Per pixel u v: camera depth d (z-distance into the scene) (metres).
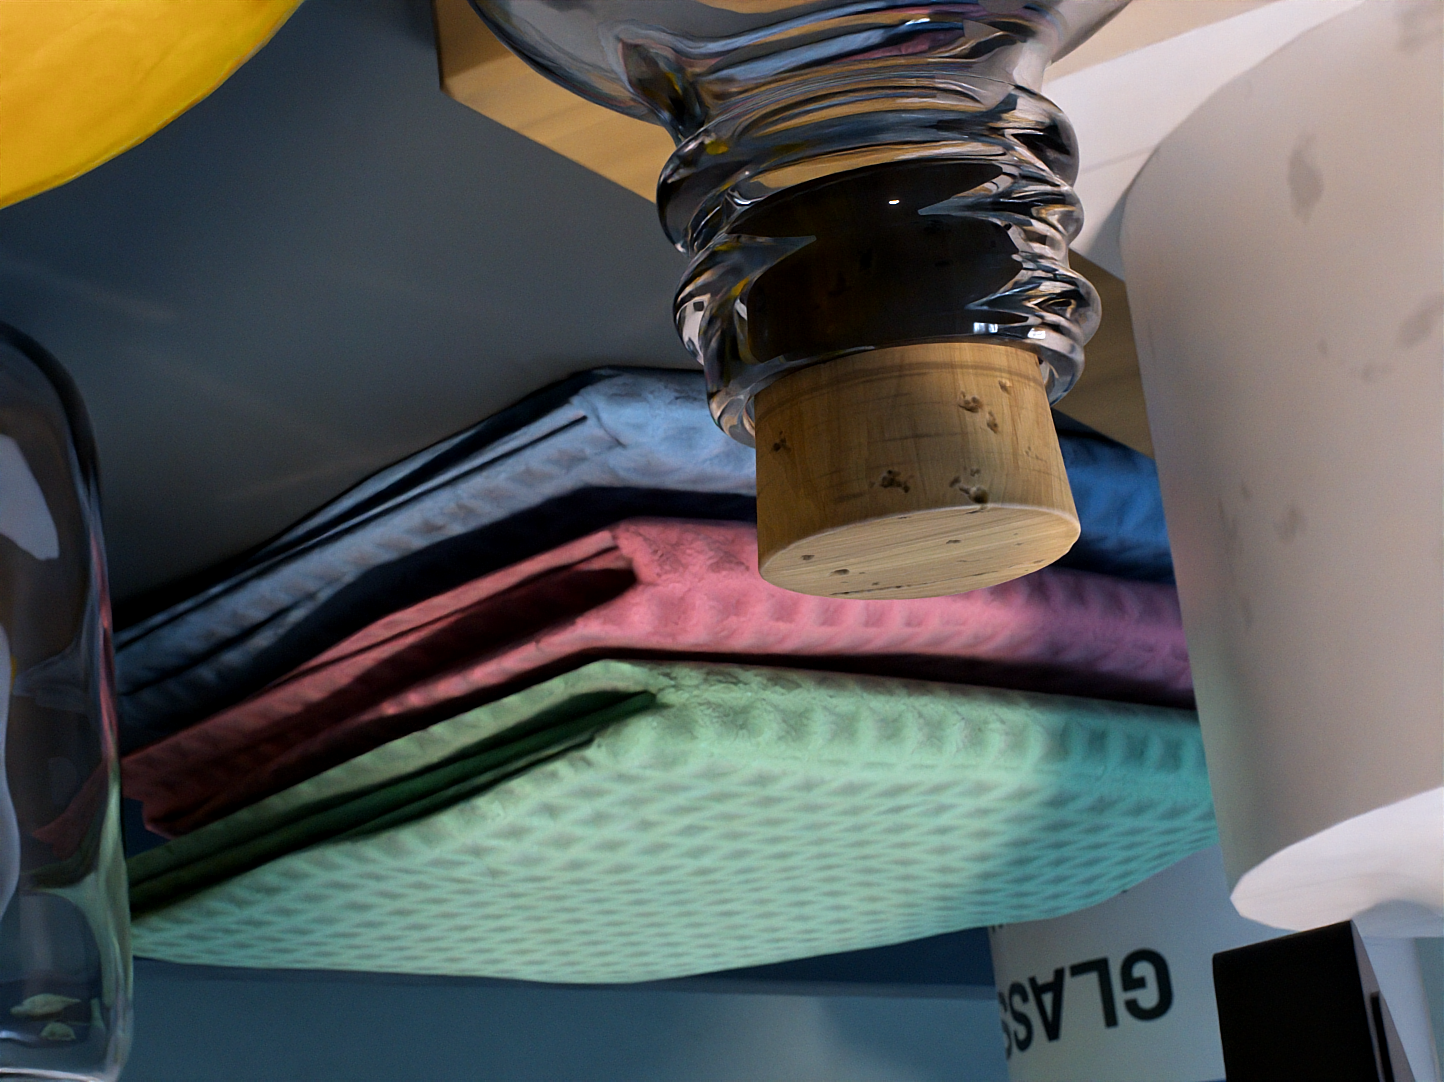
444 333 0.394
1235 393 0.290
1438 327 0.269
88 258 0.358
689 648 0.407
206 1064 0.660
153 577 0.478
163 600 0.490
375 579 0.454
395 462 0.439
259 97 0.323
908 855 0.461
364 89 0.324
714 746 0.398
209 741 0.477
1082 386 0.387
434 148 0.340
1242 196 0.289
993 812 0.444
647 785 0.406
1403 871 0.298
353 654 0.444
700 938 0.513
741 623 0.406
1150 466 0.463
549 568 0.415
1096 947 0.577
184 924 0.468
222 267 0.365
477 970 0.518
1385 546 0.271
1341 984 0.086
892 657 0.440
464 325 0.392
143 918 0.469
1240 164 0.289
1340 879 0.304
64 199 0.342
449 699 0.424
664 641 0.403
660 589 0.401
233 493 0.444
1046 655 0.450
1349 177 0.277
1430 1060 0.972
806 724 0.404
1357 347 0.275
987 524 0.143
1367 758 0.271
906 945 0.713
